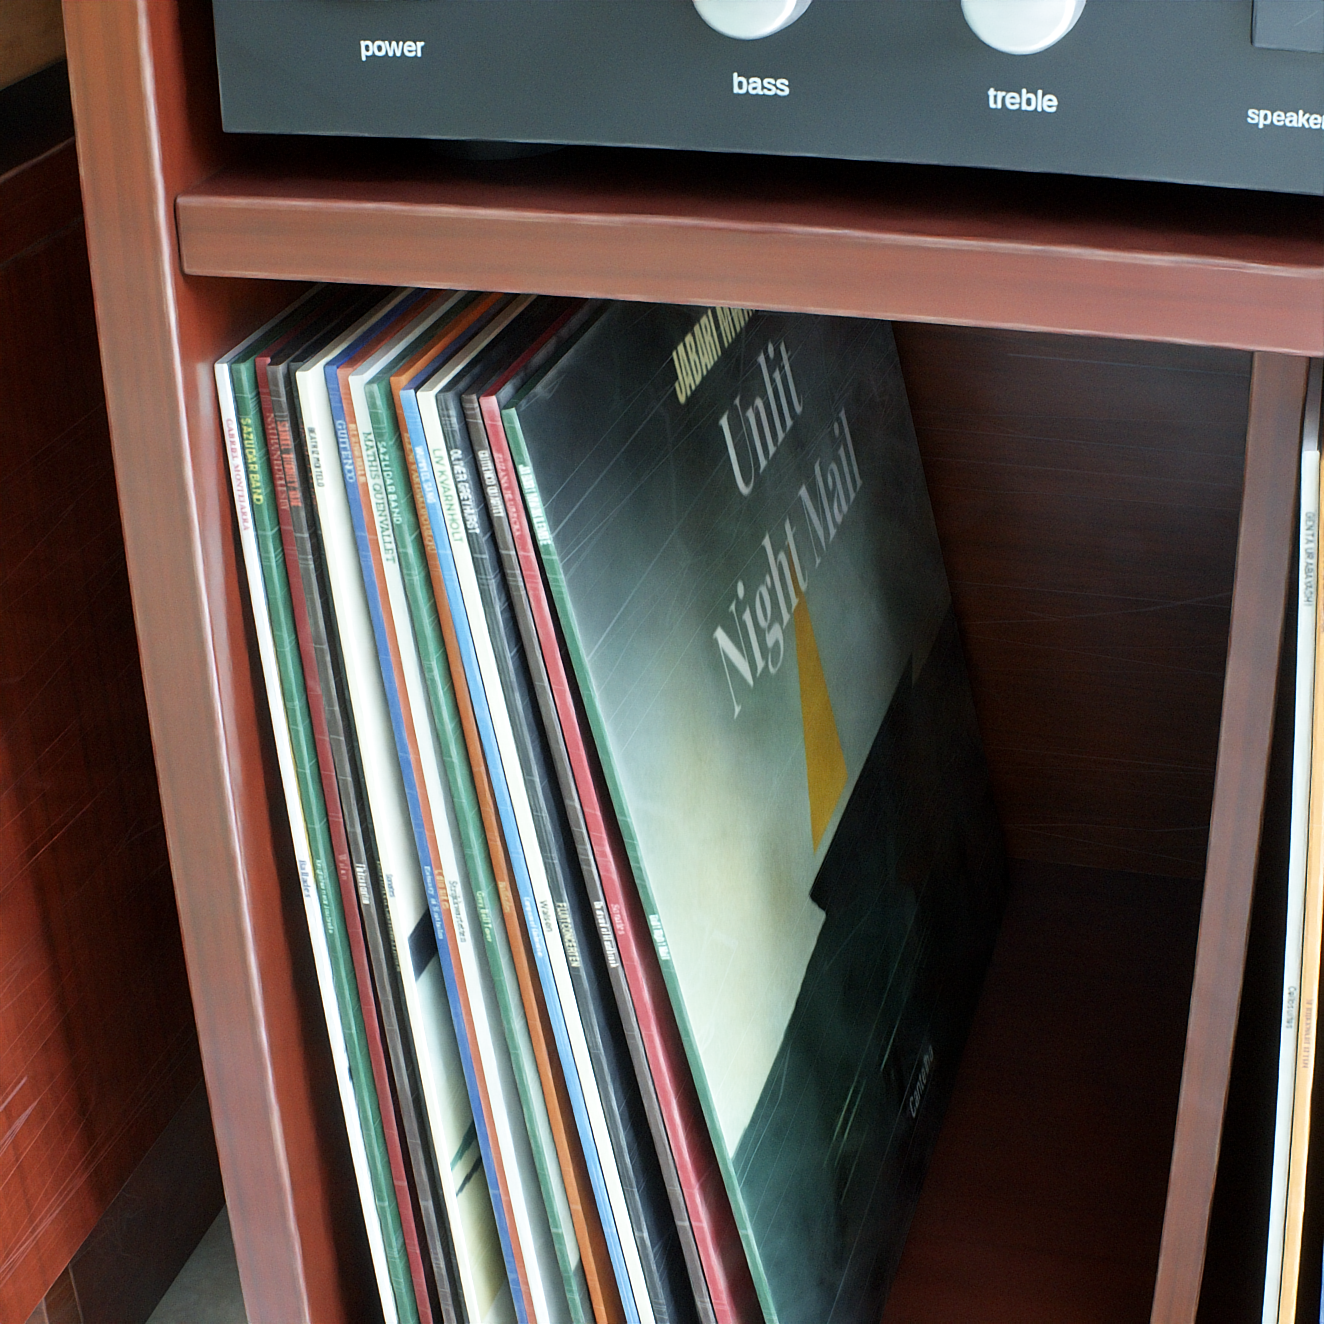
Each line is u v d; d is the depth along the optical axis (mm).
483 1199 615
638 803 536
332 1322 630
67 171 581
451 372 502
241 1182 595
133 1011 670
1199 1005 550
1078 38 415
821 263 443
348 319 526
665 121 444
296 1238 601
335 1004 578
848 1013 672
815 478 691
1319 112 409
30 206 566
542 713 525
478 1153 611
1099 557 837
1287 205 453
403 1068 583
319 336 517
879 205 453
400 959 564
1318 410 467
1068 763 878
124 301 483
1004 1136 753
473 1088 585
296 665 536
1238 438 801
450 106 455
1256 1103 763
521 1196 592
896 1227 699
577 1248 600
